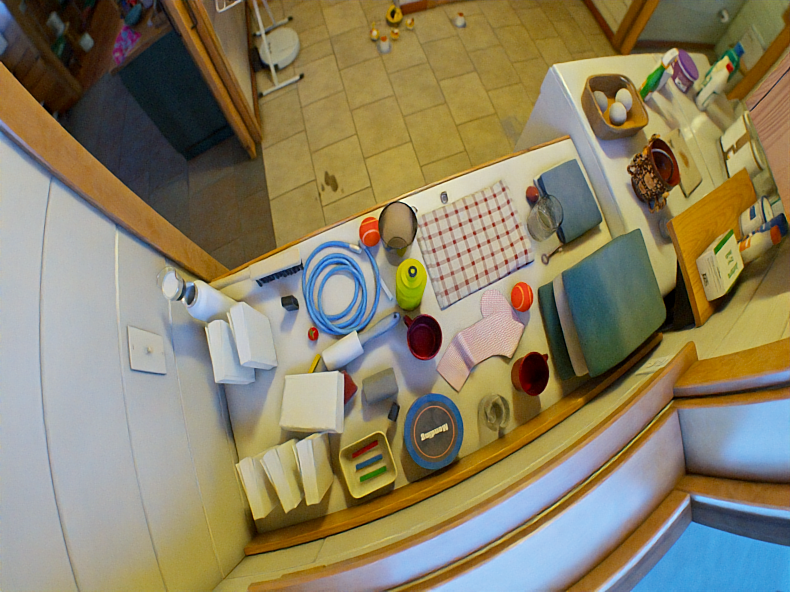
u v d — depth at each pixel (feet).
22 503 0.526
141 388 1.597
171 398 1.893
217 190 6.455
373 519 2.176
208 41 4.174
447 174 6.385
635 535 1.102
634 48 7.407
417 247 2.957
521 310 2.689
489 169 3.118
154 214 2.097
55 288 1.026
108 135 7.091
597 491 1.207
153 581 1.113
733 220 2.076
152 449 1.532
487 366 2.718
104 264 1.471
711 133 2.985
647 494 1.174
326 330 2.780
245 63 6.502
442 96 6.812
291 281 2.915
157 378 1.793
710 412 1.005
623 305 2.140
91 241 1.372
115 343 1.447
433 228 2.968
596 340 2.127
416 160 6.464
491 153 6.482
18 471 0.559
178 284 1.901
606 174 2.815
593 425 1.848
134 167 6.742
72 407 0.992
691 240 2.035
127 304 1.643
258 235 6.199
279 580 1.262
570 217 2.892
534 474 1.355
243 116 5.840
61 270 1.088
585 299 2.187
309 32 7.381
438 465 2.369
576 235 2.846
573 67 3.105
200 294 2.185
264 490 2.085
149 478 1.417
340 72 7.024
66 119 7.424
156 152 6.792
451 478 2.229
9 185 0.733
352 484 2.474
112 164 6.830
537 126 3.826
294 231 6.194
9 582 0.303
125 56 3.821
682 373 1.375
